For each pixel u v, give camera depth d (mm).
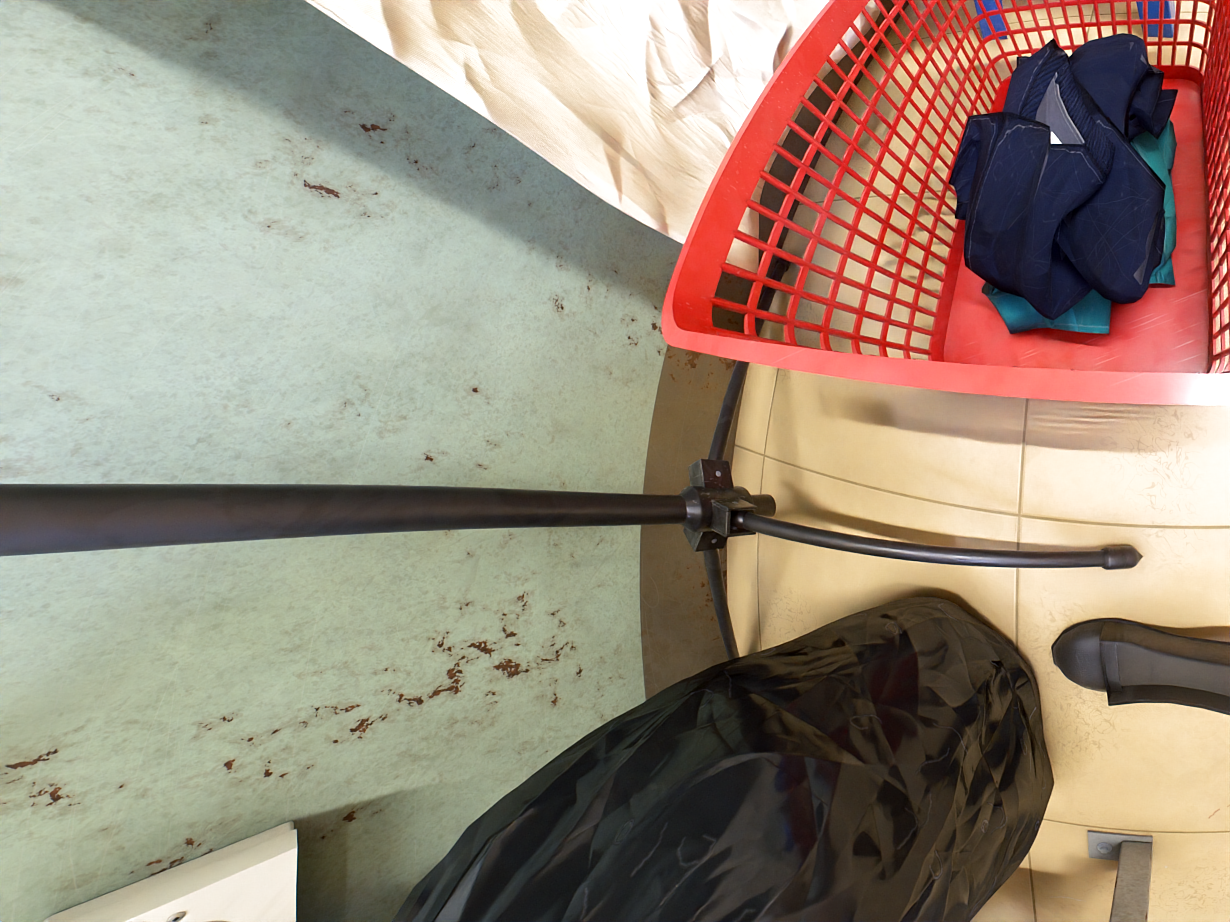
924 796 105
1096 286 331
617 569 168
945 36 414
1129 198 328
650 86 161
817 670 148
